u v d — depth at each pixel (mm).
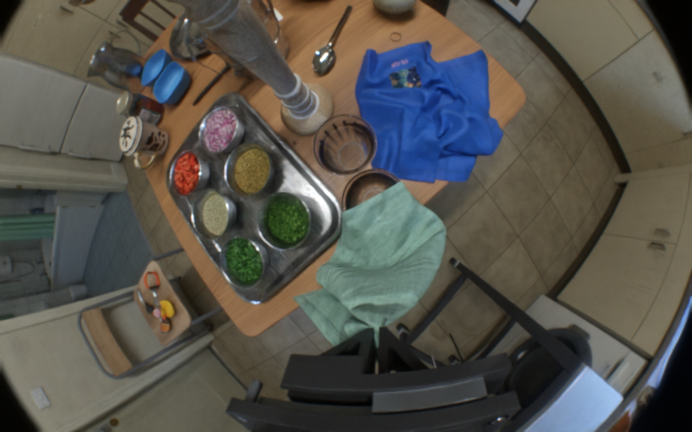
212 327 1310
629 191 597
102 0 495
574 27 512
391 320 133
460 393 55
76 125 905
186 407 834
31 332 280
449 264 1037
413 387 62
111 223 1575
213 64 445
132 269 1497
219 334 1299
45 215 1023
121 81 416
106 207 1600
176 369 986
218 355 1304
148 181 1436
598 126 801
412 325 1067
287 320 1199
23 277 950
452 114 316
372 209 289
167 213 464
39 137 645
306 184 395
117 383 561
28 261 1125
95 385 447
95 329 609
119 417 461
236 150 379
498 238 986
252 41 178
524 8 714
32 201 1085
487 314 985
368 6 374
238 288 405
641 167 518
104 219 1612
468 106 313
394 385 65
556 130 899
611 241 605
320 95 368
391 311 141
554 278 898
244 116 421
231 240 383
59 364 339
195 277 1330
